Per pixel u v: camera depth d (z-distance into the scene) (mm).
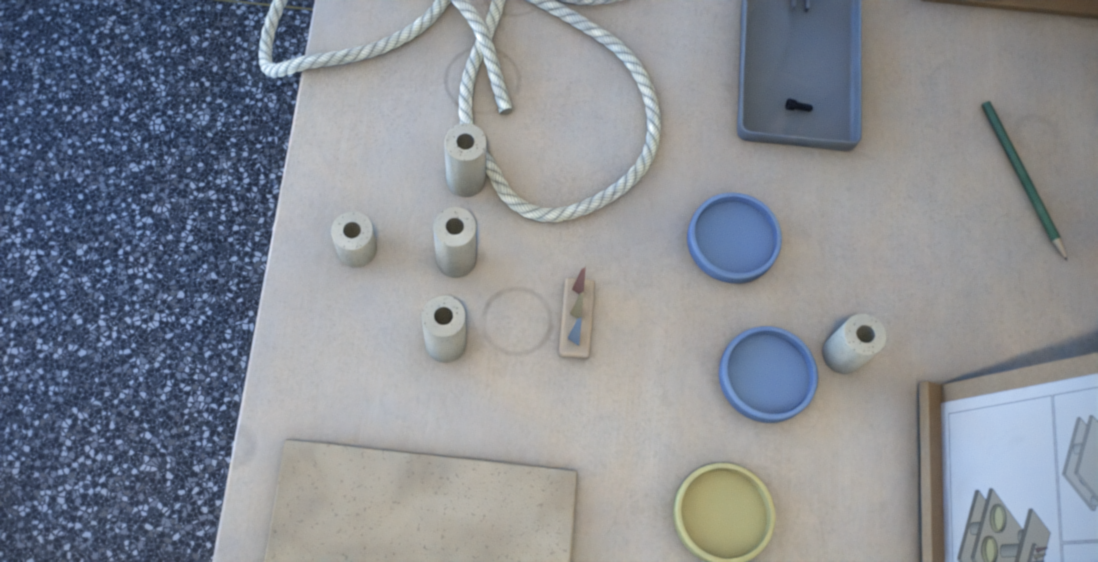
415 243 912
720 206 919
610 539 838
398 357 880
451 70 964
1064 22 993
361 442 858
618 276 906
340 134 942
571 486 838
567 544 824
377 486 835
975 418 831
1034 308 905
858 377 883
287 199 922
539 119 951
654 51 975
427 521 828
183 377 1690
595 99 958
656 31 981
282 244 909
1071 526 744
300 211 919
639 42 977
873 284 909
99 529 1615
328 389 871
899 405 876
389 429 861
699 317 896
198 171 1801
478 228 917
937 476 842
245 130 1826
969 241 923
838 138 947
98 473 1641
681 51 975
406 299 896
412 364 879
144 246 1757
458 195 925
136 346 1704
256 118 1834
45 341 1704
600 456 858
